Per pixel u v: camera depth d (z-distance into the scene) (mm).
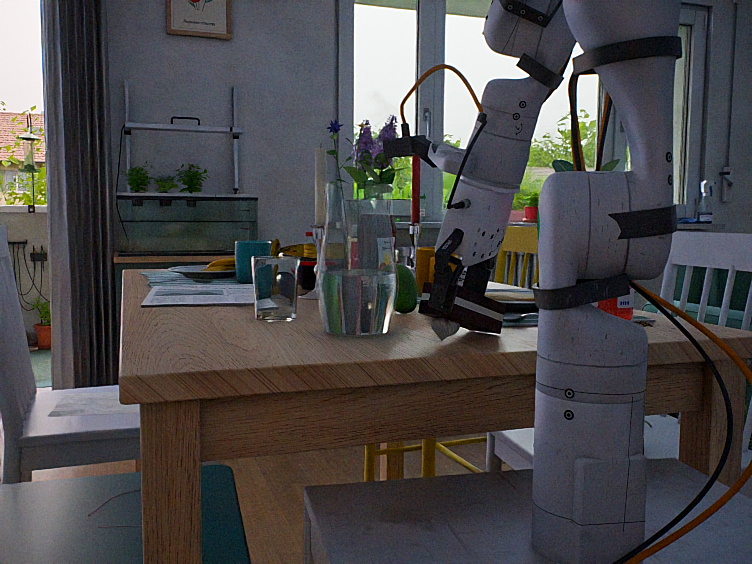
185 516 763
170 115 3427
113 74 3327
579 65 593
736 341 969
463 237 846
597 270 590
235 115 3494
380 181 1501
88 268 3270
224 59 3486
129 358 795
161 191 3446
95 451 1514
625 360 581
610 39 556
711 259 1563
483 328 942
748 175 4636
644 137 567
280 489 2376
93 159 3239
